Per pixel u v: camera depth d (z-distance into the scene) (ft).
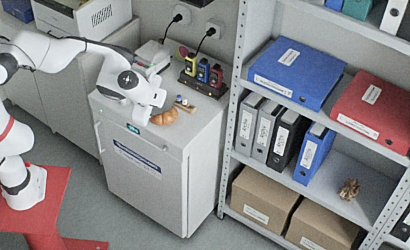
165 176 6.853
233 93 6.224
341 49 6.027
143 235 8.256
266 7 5.934
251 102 6.405
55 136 9.842
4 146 4.843
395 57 5.588
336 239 6.967
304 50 6.129
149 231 8.322
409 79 5.650
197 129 6.351
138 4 7.902
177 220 7.561
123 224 8.397
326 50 6.188
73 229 8.254
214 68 6.521
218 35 7.051
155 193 7.419
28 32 4.387
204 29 7.343
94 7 6.997
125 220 8.460
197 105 6.683
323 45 6.167
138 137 6.620
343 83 6.016
